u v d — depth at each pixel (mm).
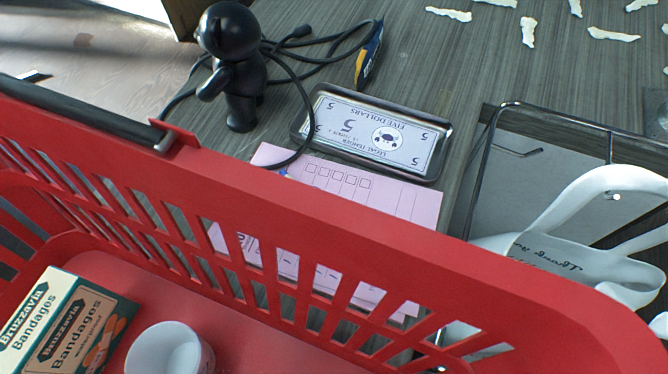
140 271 369
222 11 350
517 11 582
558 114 427
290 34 533
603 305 144
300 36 541
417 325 209
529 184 585
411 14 578
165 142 172
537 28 562
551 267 576
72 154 217
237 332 341
